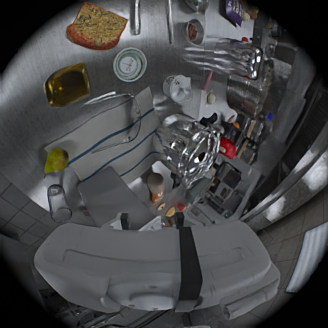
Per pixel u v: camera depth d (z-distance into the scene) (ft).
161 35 0.808
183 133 1.409
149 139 1.636
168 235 0.343
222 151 2.854
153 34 0.762
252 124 6.033
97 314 6.254
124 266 0.232
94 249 0.261
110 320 6.003
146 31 0.706
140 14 0.522
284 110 5.326
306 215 4.714
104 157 1.296
